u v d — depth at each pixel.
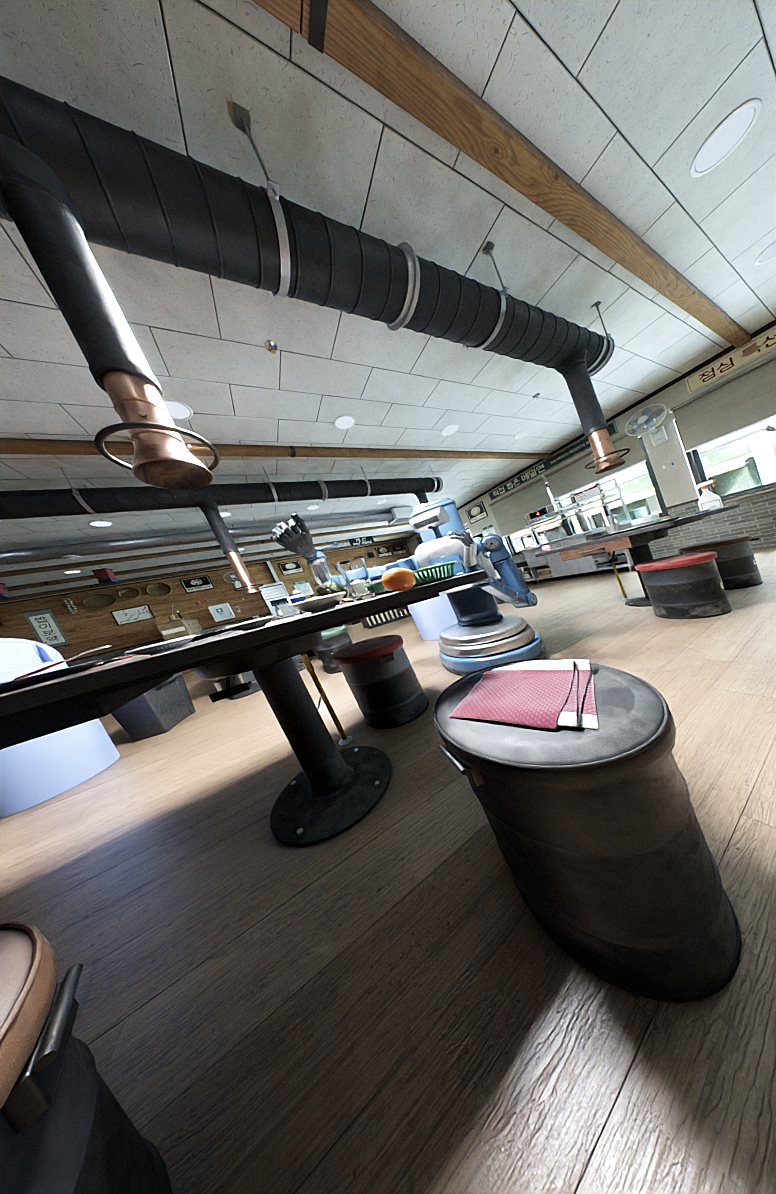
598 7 0.777
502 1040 0.322
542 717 0.346
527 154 0.989
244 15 0.675
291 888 0.561
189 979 0.453
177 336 1.348
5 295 1.057
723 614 1.412
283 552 6.536
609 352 1.868
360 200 1.040
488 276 1.430
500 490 5.320
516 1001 0.347
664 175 1.193
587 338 1.719
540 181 1.070
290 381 1.772
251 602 6.782
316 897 0.532
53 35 0.646
